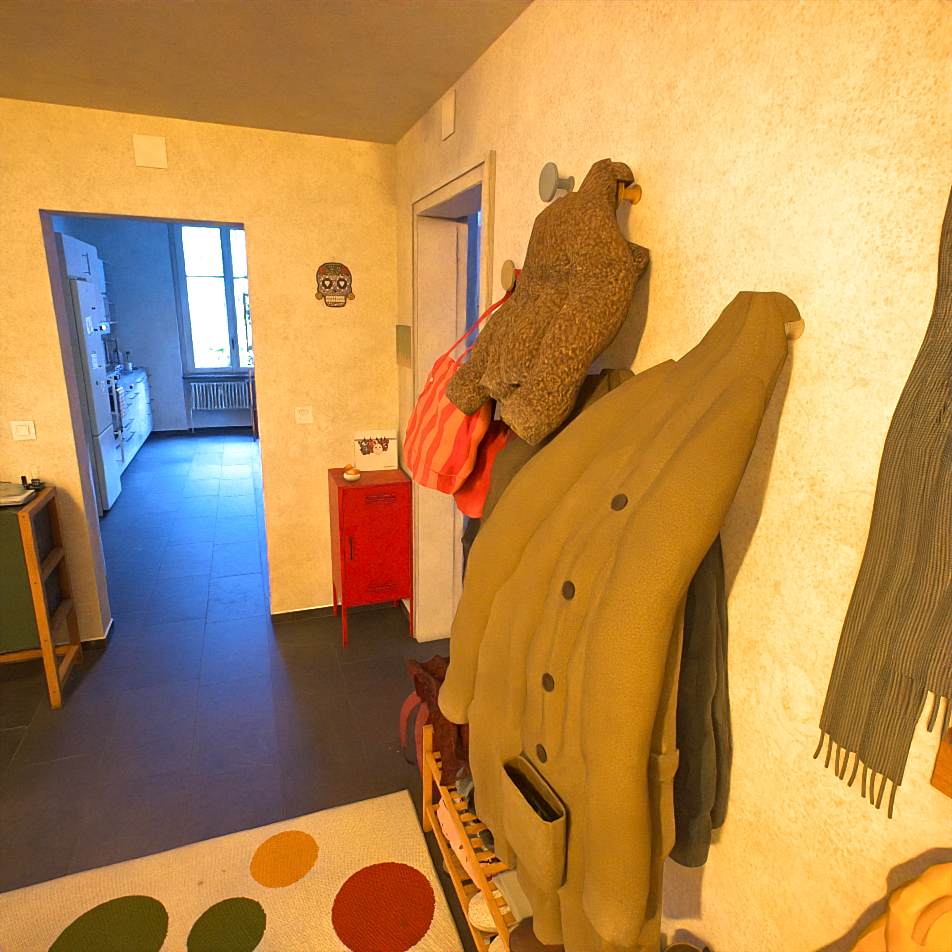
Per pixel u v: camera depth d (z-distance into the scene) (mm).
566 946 943
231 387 8464
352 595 3092
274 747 2433
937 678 722
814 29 858
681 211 1132
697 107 1077
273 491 3207
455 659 1072
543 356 1100
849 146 821
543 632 875
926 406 724
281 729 2537
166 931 1710
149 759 2358
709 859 1191
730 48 999
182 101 2439
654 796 798
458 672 1075
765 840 1051
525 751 935
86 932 1705
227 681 2855
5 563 2442
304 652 3107
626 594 710
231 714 2625
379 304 3157
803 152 886
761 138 953
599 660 724
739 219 1005
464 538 2007
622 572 729
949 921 694
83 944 1673
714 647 1000
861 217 812
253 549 4418
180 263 7959
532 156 1667
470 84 2043
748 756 1073
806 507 923
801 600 944
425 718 2045
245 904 1790
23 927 1717
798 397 922
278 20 1736
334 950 1667
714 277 1066
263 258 2919
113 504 5354
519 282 1333
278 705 2689
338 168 2935
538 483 925
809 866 968
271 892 1827
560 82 1503
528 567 917
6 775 2269
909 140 749
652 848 815
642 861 738
